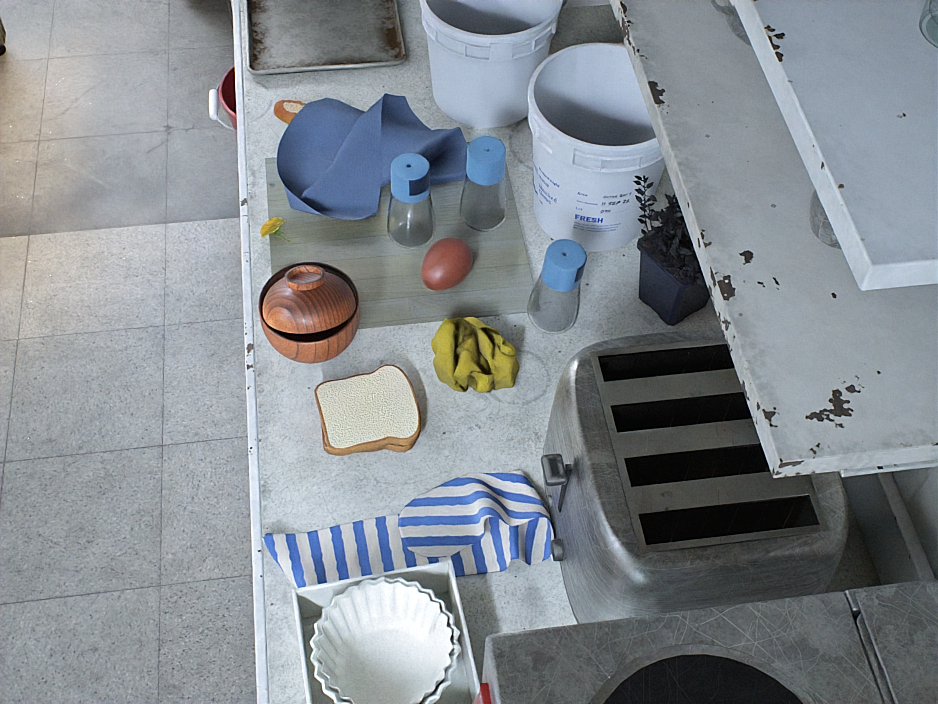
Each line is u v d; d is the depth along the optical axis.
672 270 1.399
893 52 0.718
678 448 1.142
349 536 1.283
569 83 1.516
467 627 1.228
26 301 2.528
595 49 1.487
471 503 1.308
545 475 1.154
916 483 1.202
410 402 1.365
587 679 0.726
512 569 1.269
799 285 0.866
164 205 2.706
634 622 0.749
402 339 1.453
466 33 1.538
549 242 1.555
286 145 1.624
